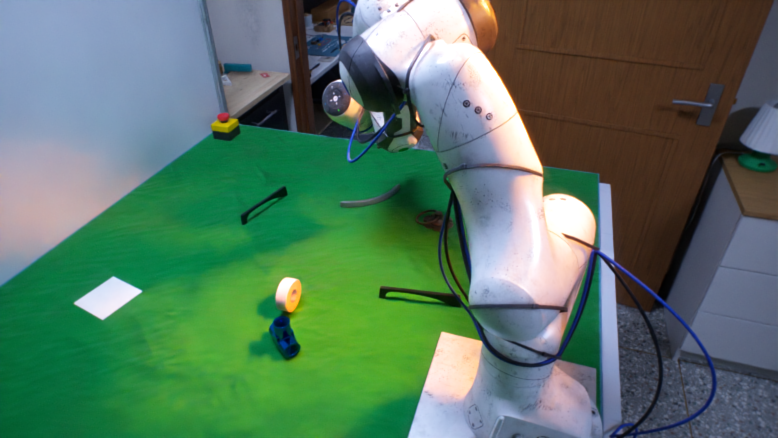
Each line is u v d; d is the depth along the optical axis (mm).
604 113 1945
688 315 1999
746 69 1671
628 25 1757
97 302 1124
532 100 2044
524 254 592
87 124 1327
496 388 769
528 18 1890
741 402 1930
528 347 704
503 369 739
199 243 1294
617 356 979
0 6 1073
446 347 991
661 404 1930
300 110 2524
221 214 1399
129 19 1397
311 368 967
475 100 576
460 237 685
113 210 1426
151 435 860
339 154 1672
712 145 1834
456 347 990
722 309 1873
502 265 594
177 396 922
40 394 932
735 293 1821
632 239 2162
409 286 1148
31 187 1209
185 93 1662
